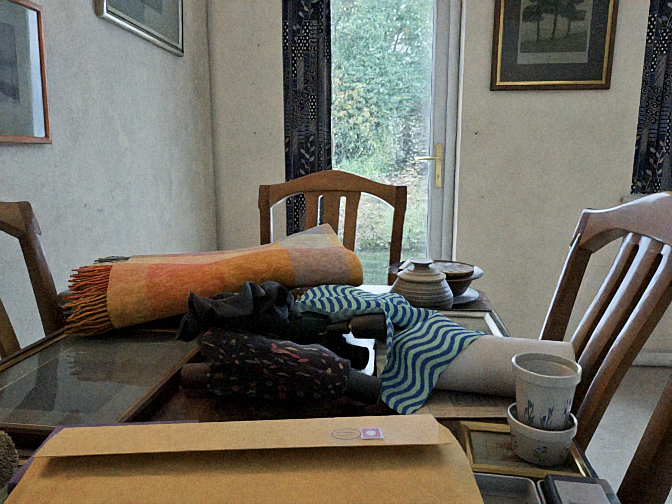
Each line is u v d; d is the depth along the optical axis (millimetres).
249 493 396
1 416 678
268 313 712
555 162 2568
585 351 751
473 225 2654
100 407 704
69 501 387
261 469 422
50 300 1078
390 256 1531
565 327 915
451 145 2714
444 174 2747
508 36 2458
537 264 2667
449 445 462
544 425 569
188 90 2304
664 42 2442
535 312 2714
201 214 2496
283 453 440
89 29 1496
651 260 682
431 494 398
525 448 580
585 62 2459
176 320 1019
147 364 847
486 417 691
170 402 742
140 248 1841
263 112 2625
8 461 481
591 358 726
